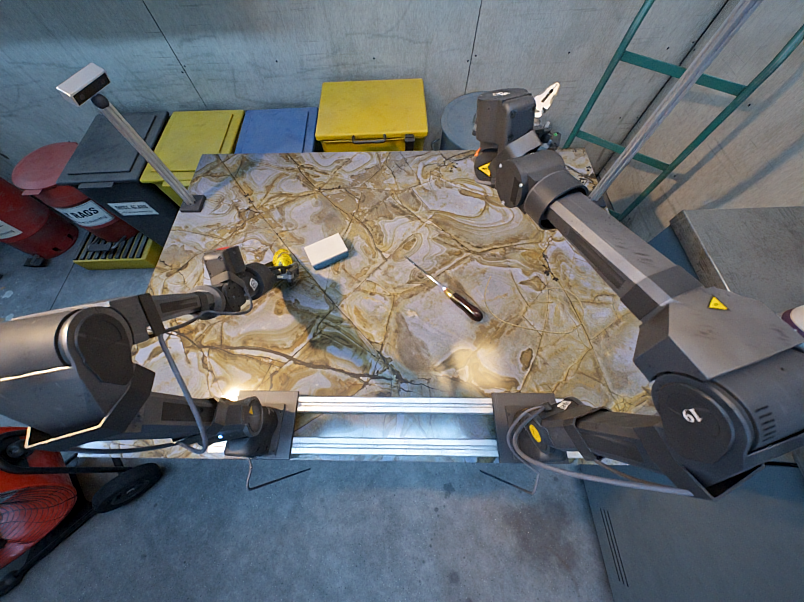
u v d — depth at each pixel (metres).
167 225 1.500
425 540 1.176
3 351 0.218
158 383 0.671
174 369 0.306
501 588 1.109
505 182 0.358
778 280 0.630
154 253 1.734
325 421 0.627
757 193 1.021
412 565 1.144
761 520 0.585
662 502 0.807
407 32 1.159
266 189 0.915
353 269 0.784
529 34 1.173
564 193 0.312
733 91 0.907
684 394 0.210
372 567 1.145
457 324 0.711
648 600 0.865
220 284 0.502
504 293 0.742
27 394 0.225
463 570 1.134
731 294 0.222
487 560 1.144
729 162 1.103
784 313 0.570
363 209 0.870
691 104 1.237
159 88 1.325
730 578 0.645
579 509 1.205
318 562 1.156
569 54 1.238
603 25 1.153
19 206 1.586
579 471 1.261
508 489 1.240
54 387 0.225
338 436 0.614
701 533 0.704
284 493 1.256
